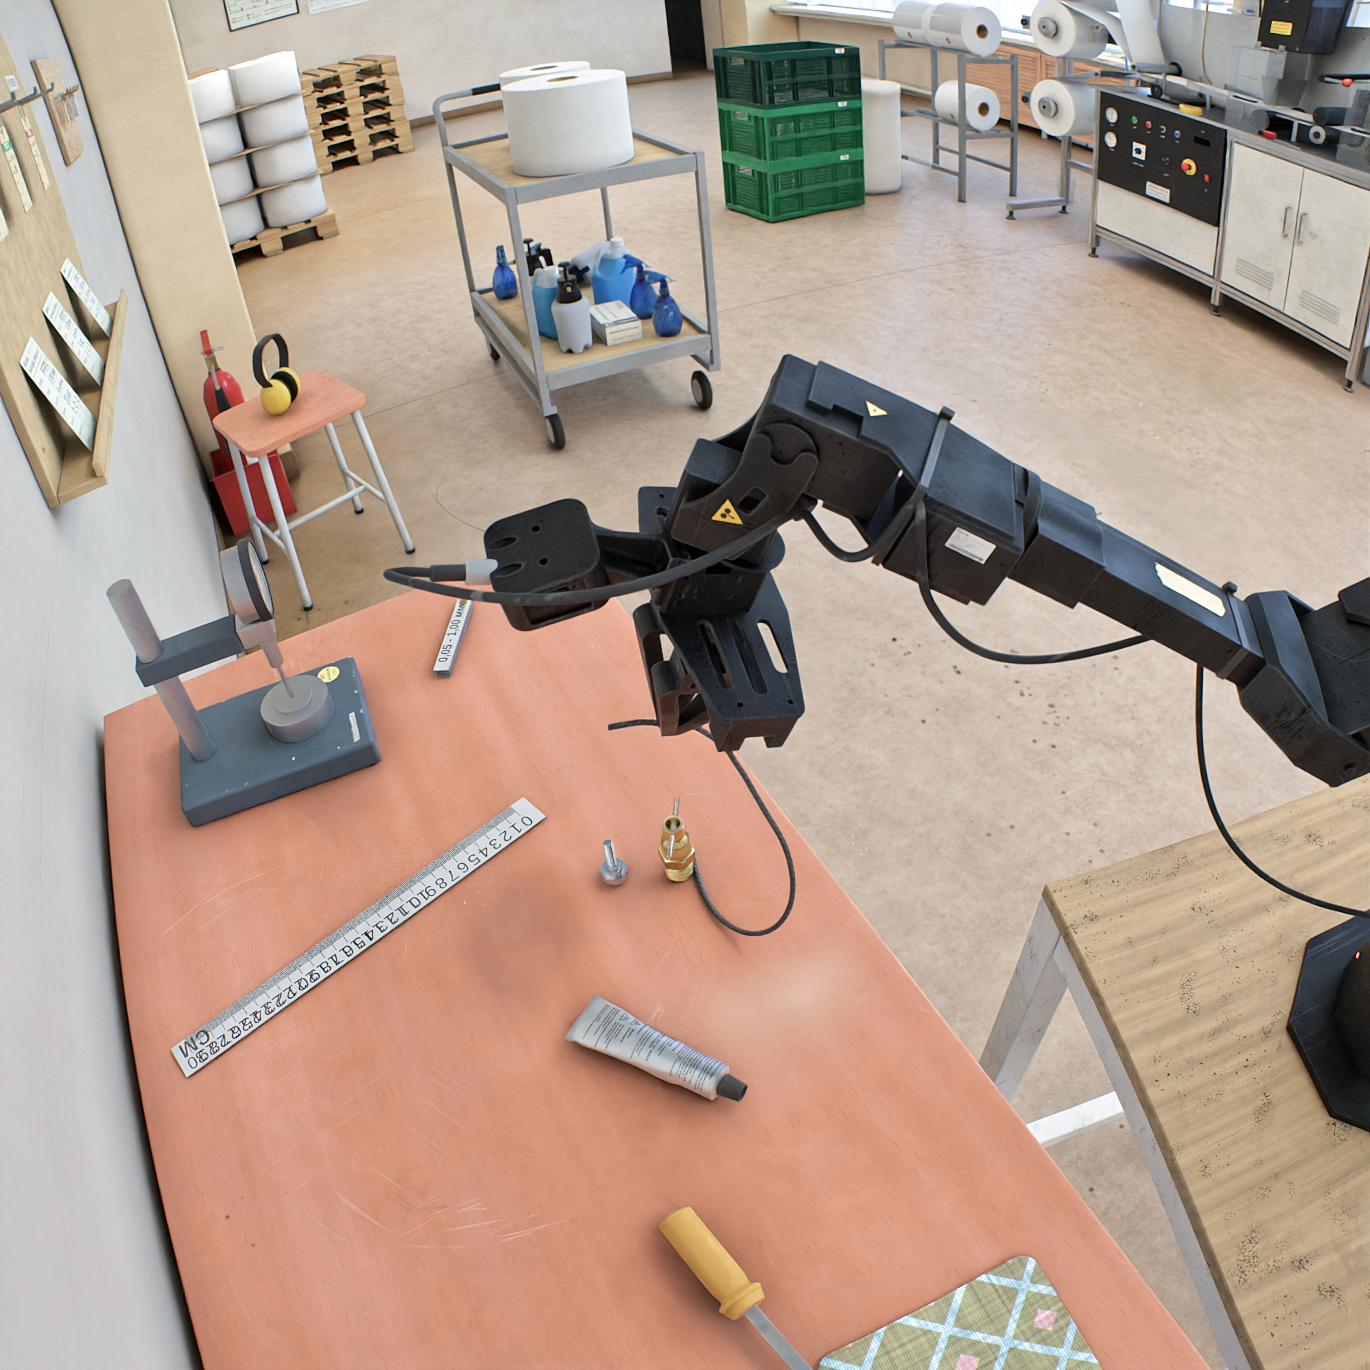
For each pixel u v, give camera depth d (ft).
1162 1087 1.956
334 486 9.267
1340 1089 1.811
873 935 2.045
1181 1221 1.787
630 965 2.045
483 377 10.770
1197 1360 1.266
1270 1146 1.781
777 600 1.553
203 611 6.054
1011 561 1.182
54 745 2.330
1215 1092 1.917
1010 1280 1.452
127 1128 1.761
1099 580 1.259
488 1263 1.578
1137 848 5.390
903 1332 1.411
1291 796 5.499
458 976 2.052
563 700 2.660
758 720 1.392
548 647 2.828
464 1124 1.795
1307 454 8.558
